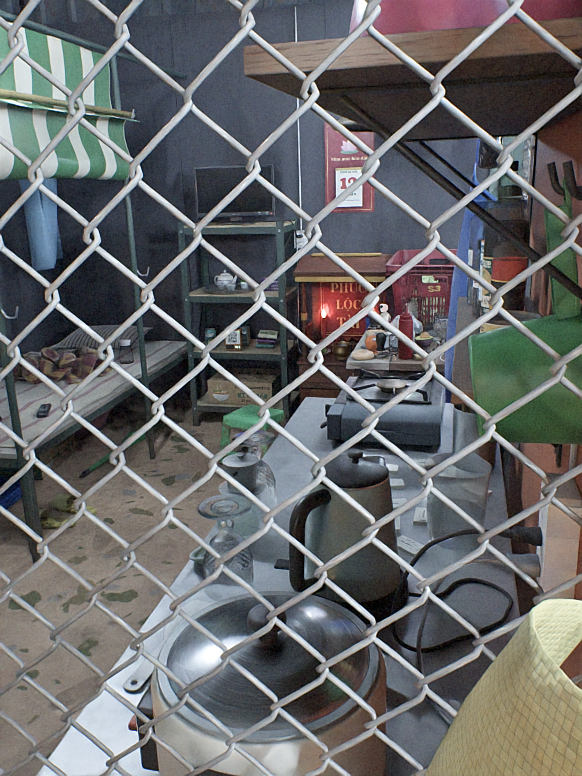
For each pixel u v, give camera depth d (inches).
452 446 67.91
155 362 154.31
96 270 176.46
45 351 147.30
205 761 25.71
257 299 13.34
